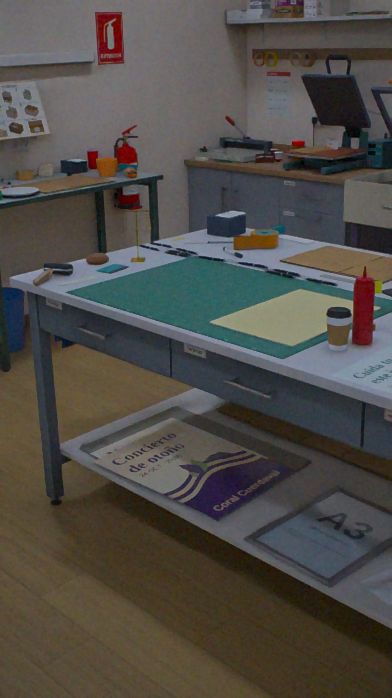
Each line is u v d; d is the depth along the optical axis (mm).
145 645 2485
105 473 3014
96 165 5168
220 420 3387
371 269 2883
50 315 2894
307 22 5600
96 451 3141
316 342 2243
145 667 2399
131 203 5399
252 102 6113
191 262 3047
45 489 3351
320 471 2978
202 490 2855
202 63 5759
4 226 4968
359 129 5370
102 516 3153
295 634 2514
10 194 4322
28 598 2706
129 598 2693
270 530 2631
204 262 3042
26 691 2323
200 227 5947
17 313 4731
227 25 5838
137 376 4423
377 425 2007
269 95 5985
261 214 5509
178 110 5708
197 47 5693
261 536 2601
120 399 4152
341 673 2357
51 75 4948
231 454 3091
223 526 2665
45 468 3193
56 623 2588
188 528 3063
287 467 2989
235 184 5602
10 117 4733
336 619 2572
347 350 2190
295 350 2191
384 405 1920
